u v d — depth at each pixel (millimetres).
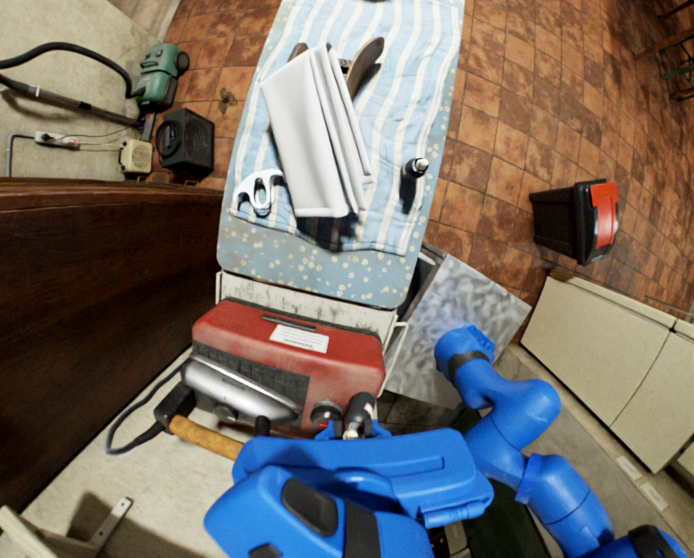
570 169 1074
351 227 401
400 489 114
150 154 1147
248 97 346
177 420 237
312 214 339
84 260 285
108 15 491
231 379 323
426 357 672
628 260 1186
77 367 270
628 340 580
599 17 658
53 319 223
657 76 685
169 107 1093
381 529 69
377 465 143
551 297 1162
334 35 307
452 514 92
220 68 1030
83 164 791
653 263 1164
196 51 985
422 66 317
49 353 211
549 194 953
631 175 1009
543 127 1025
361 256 414
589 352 781
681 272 1145
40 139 482
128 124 1004
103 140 869
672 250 1103
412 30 295
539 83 941
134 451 318
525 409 299
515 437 289
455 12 273
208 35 953
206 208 701
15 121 348
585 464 494
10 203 131
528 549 472
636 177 1002
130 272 419
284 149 308
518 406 313
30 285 178
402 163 369
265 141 368
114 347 379
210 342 337
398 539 65
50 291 216
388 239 403
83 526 130
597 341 750
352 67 264
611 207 669
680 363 327
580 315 901
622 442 461
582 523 132
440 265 605
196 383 296
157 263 516
